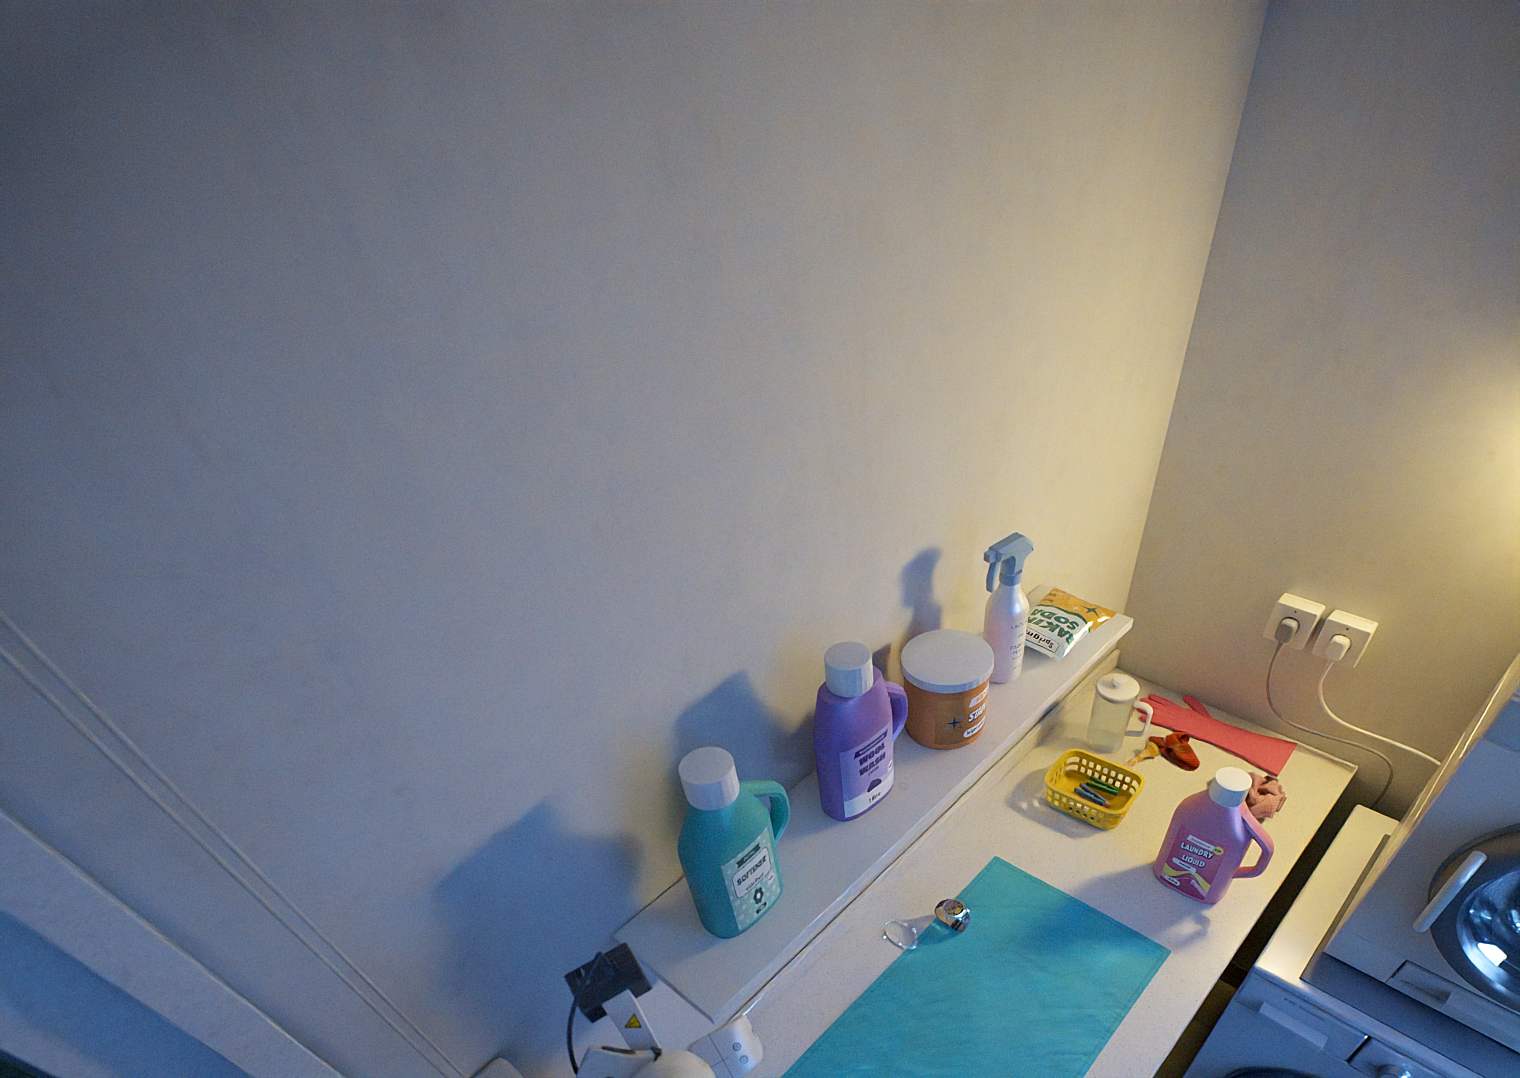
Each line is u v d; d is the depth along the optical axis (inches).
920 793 44.77
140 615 19.81
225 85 16.68
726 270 27.25
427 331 21.51
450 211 20.62
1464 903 46.53
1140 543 68.42
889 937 59.05
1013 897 60.87
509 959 35.27
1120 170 41.18
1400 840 50.69
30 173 15.34
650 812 37.63
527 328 23.37
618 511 28.58
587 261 23.73
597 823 35.33
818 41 25.82
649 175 23.88
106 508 18.41
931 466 41.16
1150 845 63.41
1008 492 48.13
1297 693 67.48
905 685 45.34
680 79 23.25
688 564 32.17
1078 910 59.78
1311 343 52.10
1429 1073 53.62
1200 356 56.74
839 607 41.02
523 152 21.21
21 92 14.82
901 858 61.39
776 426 32.17
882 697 39.53
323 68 17.64
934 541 44.67
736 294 27.97
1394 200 45.53
